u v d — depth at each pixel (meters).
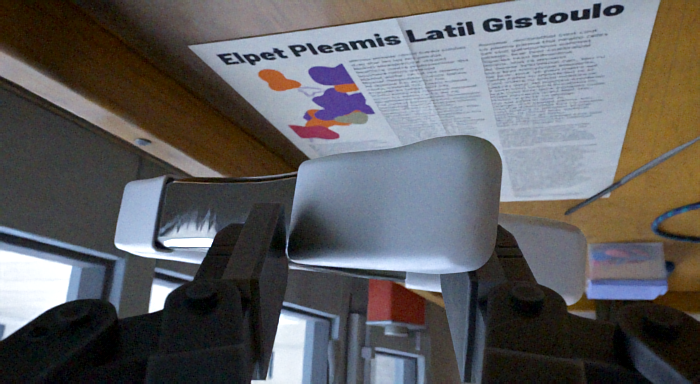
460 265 0.105
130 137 0.276
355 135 0.343
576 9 0.221
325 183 0.137
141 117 0.264
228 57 0.265
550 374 0.075
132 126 0.263
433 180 0.110
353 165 0.131
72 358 0.088
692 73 0.262
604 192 0.412
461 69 0.265
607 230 0.522
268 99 0.304
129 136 0.275
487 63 0.260
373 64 0.265
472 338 0.112
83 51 0.237
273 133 0.347
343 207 0.131
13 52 0.209
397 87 0.284
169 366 0.077
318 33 0.243
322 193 0.137
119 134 0.273
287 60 0.265
